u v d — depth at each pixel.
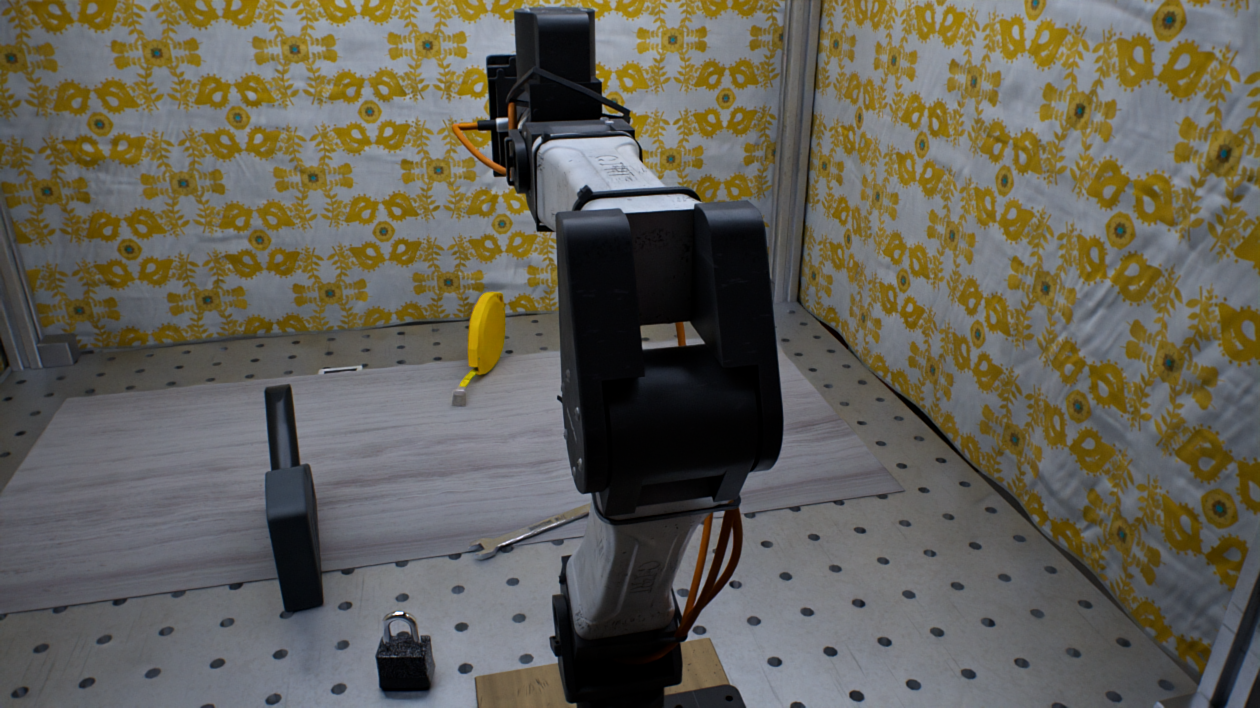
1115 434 0.823
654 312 0.435
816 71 1.351
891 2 1.123
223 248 1.299
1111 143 0.784
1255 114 0.642
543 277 1.424
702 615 0.816
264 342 1.343
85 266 1.263
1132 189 0.768
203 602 0.825
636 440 0.389
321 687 0.734
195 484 0.998
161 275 1.289
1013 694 0.731
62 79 1.157
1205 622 0.734
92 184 1.217
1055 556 0.894
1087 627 0.802
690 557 0.891
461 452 1.064
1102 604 0.829
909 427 1.125
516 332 1.381
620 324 0.387
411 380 1.231
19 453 1.055
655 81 1.336
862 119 1.235
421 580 0.856
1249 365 0.668
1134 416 0.796
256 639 0.783
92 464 1.033
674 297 0.434
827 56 1.308
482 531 0.925
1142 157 0.755
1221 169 0.676
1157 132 0.738
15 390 1.199
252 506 0.961
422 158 1.310
